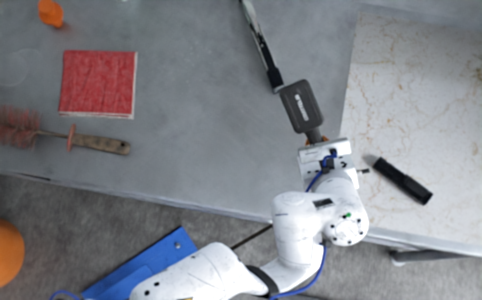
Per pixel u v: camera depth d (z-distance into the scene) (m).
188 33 1.404
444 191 1.332
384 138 1.356
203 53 1.394
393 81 1.384
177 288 0.830
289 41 1.403
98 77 1.373
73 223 2.182
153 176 1.333
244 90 1.377
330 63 1.393
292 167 1.341
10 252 2.002
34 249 2.161
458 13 1.389
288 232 0.938
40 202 2.197
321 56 1.396
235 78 1.382
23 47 1.392
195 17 1.412
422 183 1.335
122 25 1.406
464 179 1.338
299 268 0.967
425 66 1.392
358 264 2.164
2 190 2.204
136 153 1.343
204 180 1.332
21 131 1.302
